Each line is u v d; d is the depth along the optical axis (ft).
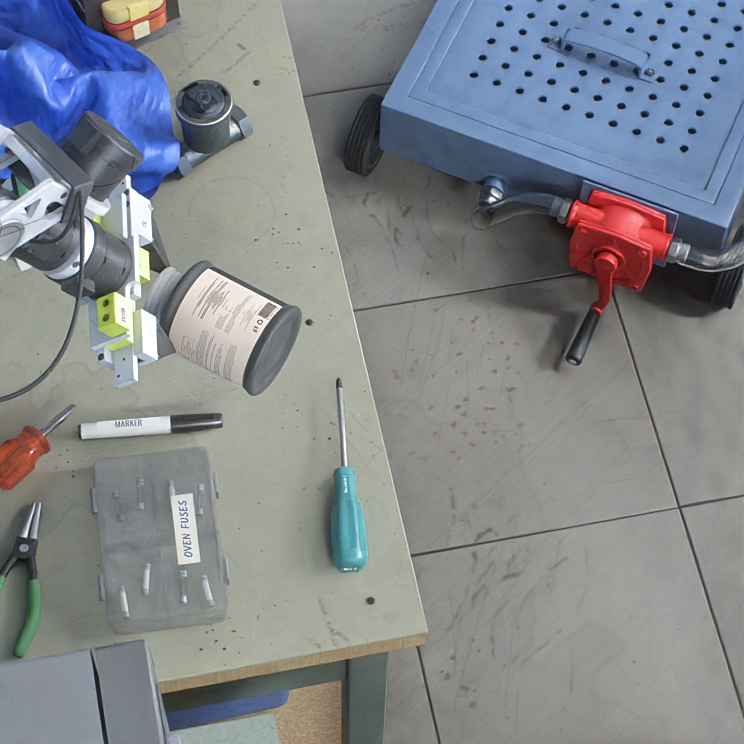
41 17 6.951
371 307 9.479
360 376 6.284
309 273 6.474
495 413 9.199
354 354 6.324
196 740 5.818
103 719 5.515
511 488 9.008
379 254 9.624
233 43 6.942
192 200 6.610
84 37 6.796
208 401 6.232
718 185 9.121
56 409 6.210
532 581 8.781
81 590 5.908
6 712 4.940
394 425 9.159
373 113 9.540
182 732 5.829
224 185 6.642
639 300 9.515
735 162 9.184
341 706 6.837
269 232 6.551
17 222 4.969
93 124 5.157
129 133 6.515
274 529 6.016
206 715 7.306
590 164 9.167
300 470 6.116
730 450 9.120
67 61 6.673
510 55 9.500
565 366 9.330
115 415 6.203
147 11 6.770
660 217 8.948
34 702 4.954
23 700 4.956
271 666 5.853
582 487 9.016
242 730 5.835
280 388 6.259
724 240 9.184
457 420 9.178
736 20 9.626
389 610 5.889
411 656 8.598
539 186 9.342
